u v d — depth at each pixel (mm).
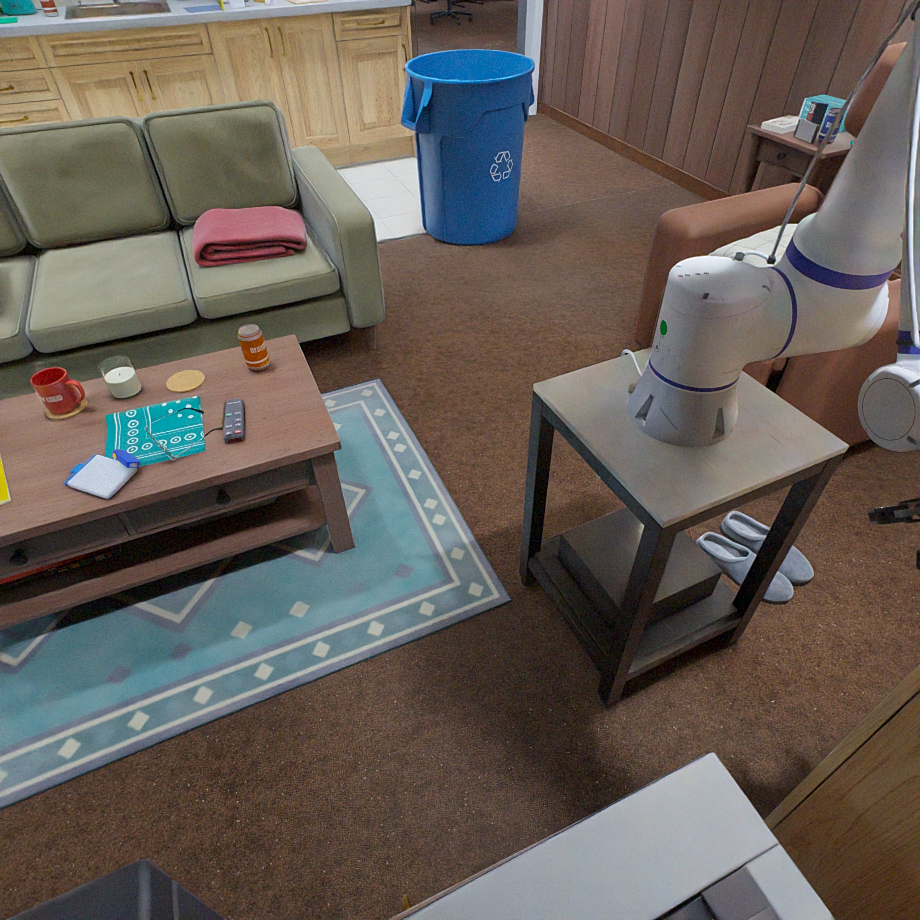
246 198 2510
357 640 1606
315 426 1558
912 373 663
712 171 3613
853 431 1917
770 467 1077
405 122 2992
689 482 1055
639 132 4089
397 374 2475
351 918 1187
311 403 1627
